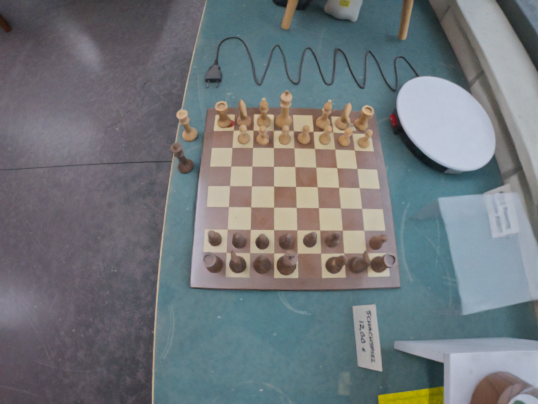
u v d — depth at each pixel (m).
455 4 0.540
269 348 0.378
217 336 0.383
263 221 0.426
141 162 1.040
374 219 0.427
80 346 0.817
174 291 0.404
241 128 0.437
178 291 0.404
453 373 0.241
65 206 0.982
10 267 0.899
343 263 0.352
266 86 0.527
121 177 1.020
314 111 0.492
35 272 0.896
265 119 0.468
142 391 0.779
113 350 0.818
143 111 1.121
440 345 0.313
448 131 0.449
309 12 0.614
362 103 0.516
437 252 0.421
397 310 0.393
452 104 0.470
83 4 1.441
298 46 0.568
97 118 1.117
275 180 0.448
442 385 0.354
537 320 0.388
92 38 1.313
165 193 0.997
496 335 0.375
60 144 1.078
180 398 0.353
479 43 0.486
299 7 0.600
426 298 0.398
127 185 1.008
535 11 0.485
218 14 0.611
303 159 0.460
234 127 0.481
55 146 1.075
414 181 0.462
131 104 1.137
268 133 0.476
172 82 1.173
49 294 0.871
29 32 1.370
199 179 0.449
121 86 1.176
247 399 0.355
